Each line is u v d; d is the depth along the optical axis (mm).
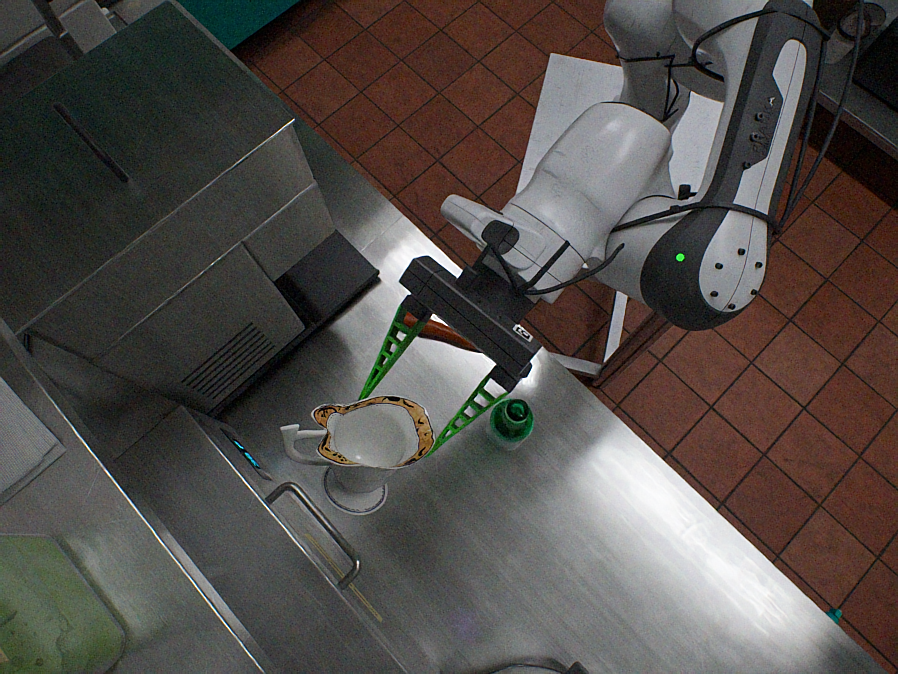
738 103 451
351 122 2195
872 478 1812
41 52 843
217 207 599
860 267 2019
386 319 1014
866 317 1966
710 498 1795
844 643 864
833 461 1827
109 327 609
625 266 518
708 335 1948
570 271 518
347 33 2317
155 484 754
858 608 1704
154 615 392
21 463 414
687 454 1835
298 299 1008
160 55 611
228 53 1180
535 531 911
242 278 724
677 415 1870
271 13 2179
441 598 884
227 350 825
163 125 586
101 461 423
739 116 449
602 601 882
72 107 592
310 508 758
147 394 976
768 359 1924
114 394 976
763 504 1790
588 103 1244
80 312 563
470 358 993
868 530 1767
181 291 656
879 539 1760
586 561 898
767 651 861
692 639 866
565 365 1774
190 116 589
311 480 935
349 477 533
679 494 927
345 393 976
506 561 899
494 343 473
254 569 724
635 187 509
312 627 705
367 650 698
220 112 590
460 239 2053
